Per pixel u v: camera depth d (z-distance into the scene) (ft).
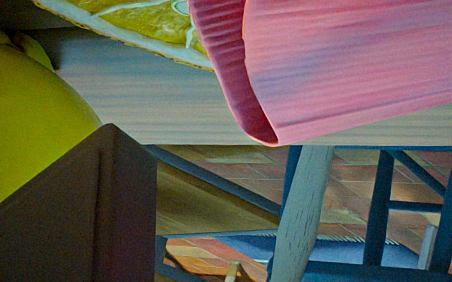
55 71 0.611
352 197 11.290
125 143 0.306
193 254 15.062
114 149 0.302
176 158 8.914
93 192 0.296
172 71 0.588
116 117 0.674
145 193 0.301
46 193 0.313
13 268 0.303
